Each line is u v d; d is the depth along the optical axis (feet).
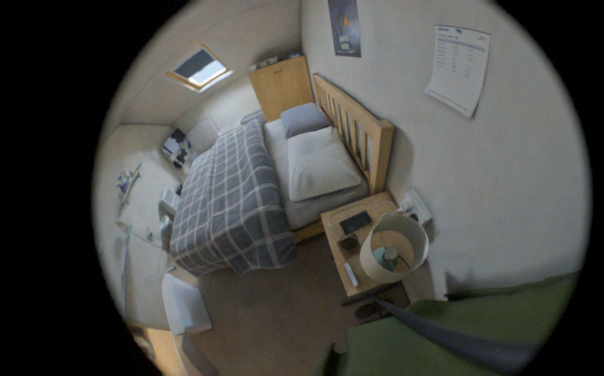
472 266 1.072
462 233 1.191
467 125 0.791
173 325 1.343
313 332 2.826
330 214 2.604
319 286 3.524
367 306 3.041
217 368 1.530
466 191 1.037
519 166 0.472
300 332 2.822
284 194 3.062
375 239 2.301
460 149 0.960
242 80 6.016
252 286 3.527
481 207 0.899
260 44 3.825
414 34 0.672
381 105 1.858
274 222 2.410
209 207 2.776
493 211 0.776
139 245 2.189
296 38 4.372
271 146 4.071
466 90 0.635
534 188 0.384
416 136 1.470
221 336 2.432
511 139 0.473
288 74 5.673
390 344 0.777
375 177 2.475
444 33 0.443
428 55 0.731
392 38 0.913
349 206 2.654
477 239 0.991
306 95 7.037
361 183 3.049
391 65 1.216
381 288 3.361
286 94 6.555
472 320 0.554
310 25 2.600
